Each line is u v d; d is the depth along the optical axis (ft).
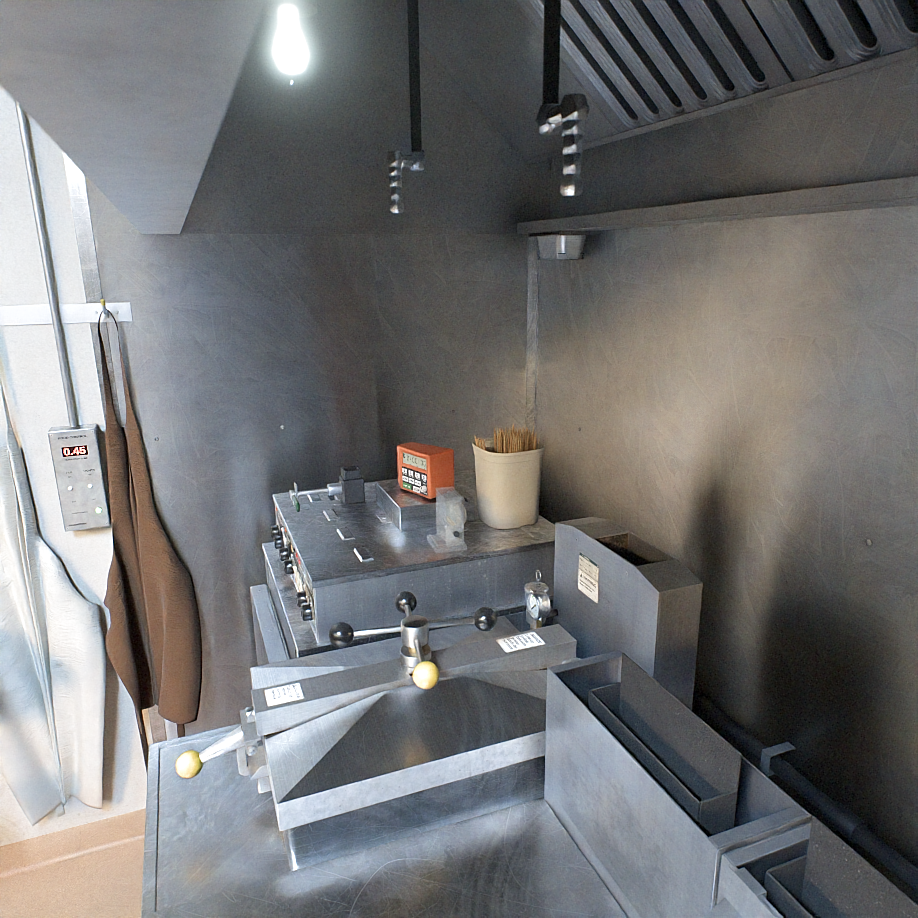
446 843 3.588
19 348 6.034
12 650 6.464
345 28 6.020
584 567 4.830
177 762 3.893
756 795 2.962
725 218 4.663
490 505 5.806
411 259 7.062
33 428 6.222
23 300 5.959
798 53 3.739
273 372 6.848
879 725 4.262
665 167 5.416
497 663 4.384
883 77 3.745
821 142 4.131
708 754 3.017
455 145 6.598
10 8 0.674
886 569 4.100
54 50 0.806
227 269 6.472
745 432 5.010
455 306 7.349
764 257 4.678
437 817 3.890
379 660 4.471
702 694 5.526
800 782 4.625
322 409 7.112
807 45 3.695
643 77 4.722
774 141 4.441
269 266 6.595
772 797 2.876
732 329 5.017
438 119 6.484
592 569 4.733
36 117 1.172
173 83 0.958
